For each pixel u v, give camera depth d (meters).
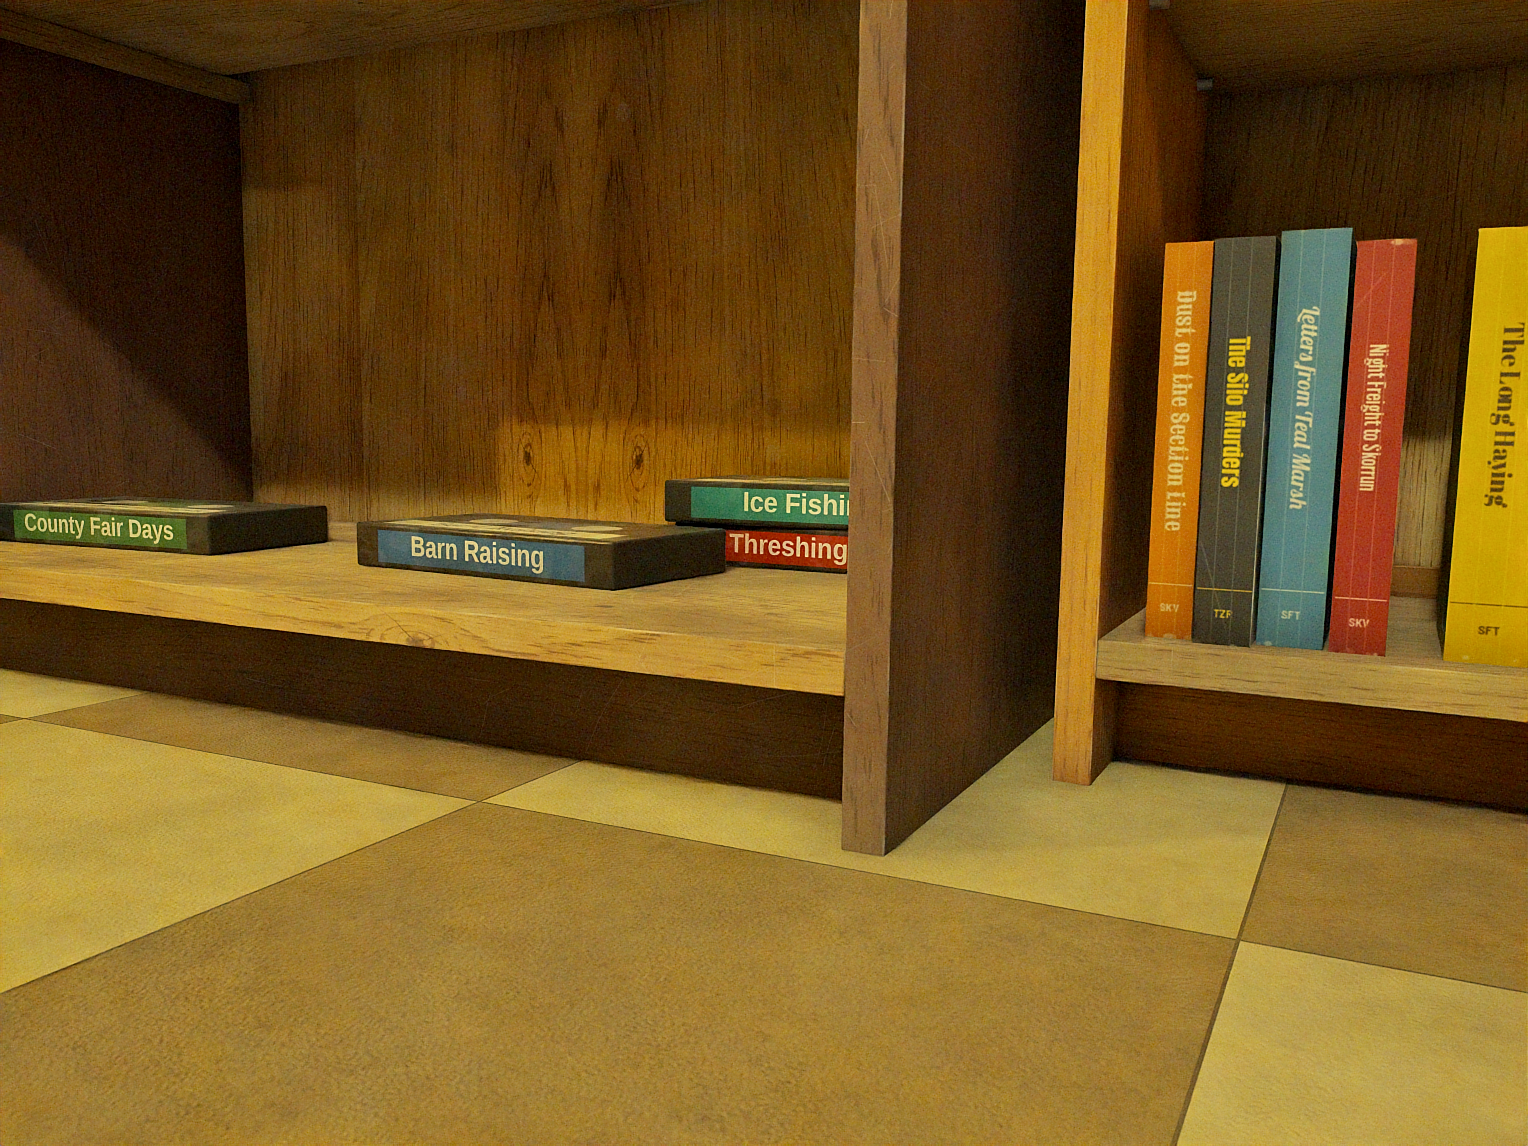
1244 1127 0.295
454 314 0.956
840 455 0.827
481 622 0.551
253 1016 0.343
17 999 0.351
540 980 0.368
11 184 0.870
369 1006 0.350
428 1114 0.296
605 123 0.880
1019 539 0.619
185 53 0.938
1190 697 0.609
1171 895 0.442
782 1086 0.311
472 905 0.424
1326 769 0.585
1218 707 0.604
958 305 0.510
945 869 0.465
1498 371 0.507
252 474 1.070
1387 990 0.369
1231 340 0.541
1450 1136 0.293
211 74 0.986
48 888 0.434
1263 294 0.534
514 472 0.947
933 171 0.473
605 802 0.540
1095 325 0.552
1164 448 0.565
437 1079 0.312
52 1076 0.311
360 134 0.978
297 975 0.369
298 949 0.387
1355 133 0.714
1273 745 0.594
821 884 0.448
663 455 0.887
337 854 0.471
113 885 0.437
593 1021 0.343
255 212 1.036
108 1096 0.302
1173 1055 0.329
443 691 0.643
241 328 1.049
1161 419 0.564
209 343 1.022
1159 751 0.618
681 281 0.866
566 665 0.607
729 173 0.841
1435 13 0.592
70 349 0.916
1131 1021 0.347
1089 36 0.540
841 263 0.813
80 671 0.771
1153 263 0.626
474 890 0.437
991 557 0.577
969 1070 0.320
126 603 0.655
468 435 0.962
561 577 0.646
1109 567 0.580
